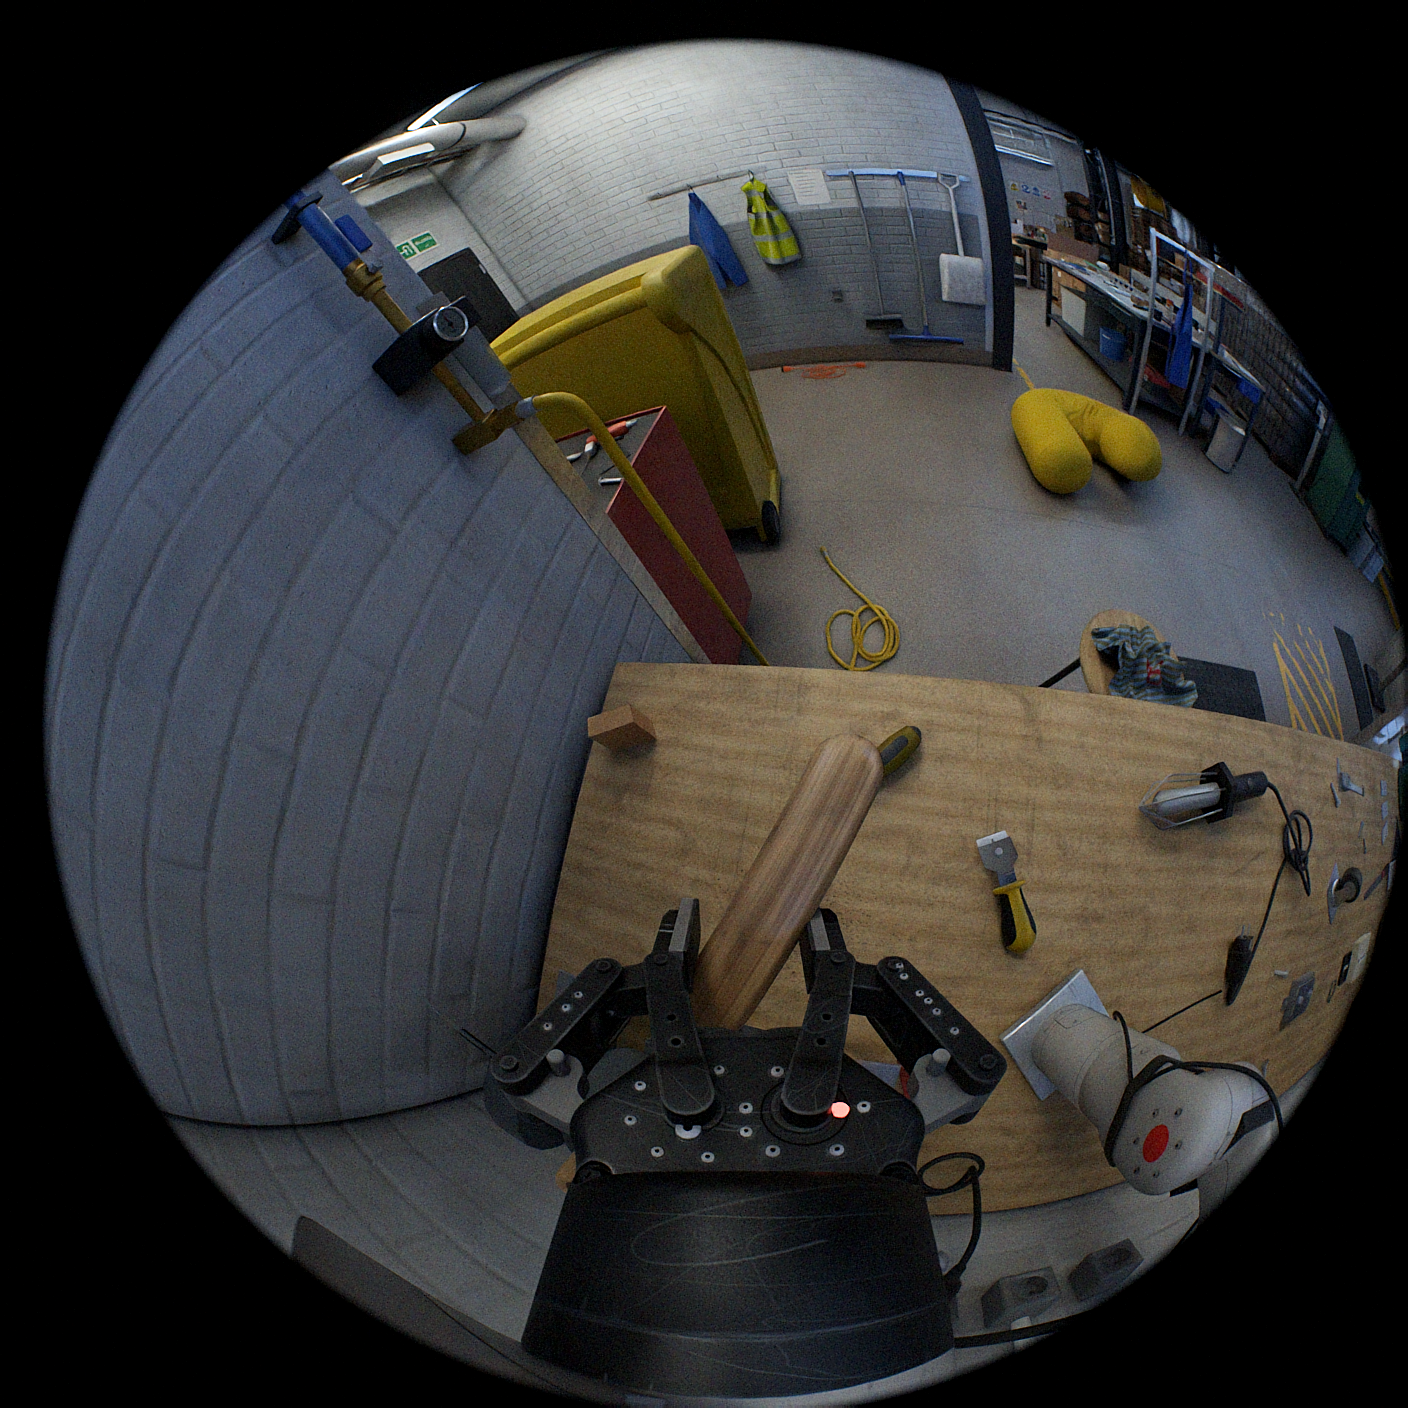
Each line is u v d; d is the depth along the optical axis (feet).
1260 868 0.769
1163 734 1.242
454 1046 1.340
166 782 0.376
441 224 2.836
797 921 0.480
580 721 2.264
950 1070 0.252
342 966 0.922
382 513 1.022
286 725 0.811
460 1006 1.426
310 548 0.797
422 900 1.321
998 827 1.421
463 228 3.409
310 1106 0.536
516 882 1.840
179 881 0.373
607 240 4.916
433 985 1.308
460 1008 1.424
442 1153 0.835
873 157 2.106
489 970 1.628
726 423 4.000
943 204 2.780
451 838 1.482
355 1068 0.822
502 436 1.427
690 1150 0.198
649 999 0.339
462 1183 0.717
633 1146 0.198
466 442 1.207
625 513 2.617
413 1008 1.184
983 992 1.216
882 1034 0.361
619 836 1.895
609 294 2.476
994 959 1.250
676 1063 0.261
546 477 1.744
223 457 0.369
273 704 0.761
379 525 1.025
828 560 5.594
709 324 3.251
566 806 2.195
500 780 1.743
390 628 1.159
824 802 0.518
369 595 1.054
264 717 0.732
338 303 0.437
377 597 1.086
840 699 1.805
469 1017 1.463
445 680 1.424
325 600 0.895
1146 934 1.014
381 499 1.001
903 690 1.731
